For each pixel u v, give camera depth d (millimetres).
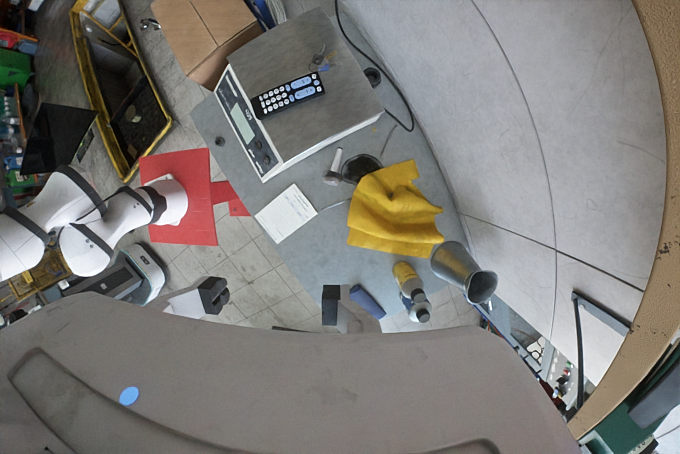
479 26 143
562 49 84
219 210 1343
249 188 488
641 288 88
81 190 217
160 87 1015
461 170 396
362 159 474
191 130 1151
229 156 460
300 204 497
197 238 602
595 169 118
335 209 511
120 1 603
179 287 1547
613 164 95
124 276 1081
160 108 1110
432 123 393
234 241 1419
